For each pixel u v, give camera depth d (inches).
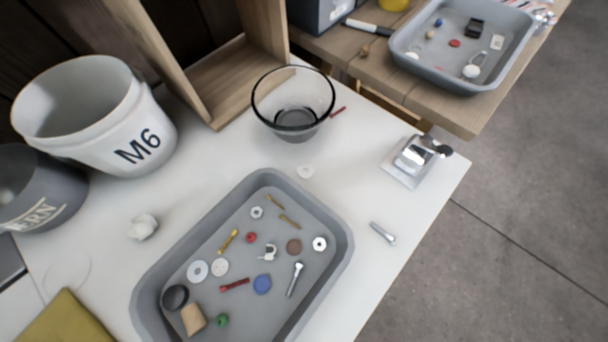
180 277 12.24
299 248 12.68
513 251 39.61
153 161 14.77
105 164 13.04
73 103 14.16
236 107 17.15
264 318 11.31
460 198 44.14
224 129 16.83
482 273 38.18
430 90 17.04
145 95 12.56
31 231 13.16
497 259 39.09
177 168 15.44
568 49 62.53
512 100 54.87
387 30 19.44
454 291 37.09
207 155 15.85
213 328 11.17
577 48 62.62
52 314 11.57
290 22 21.06
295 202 13.85
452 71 17.67
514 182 45.37
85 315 11.51
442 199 14.02
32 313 11.78
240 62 19.40
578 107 53.44
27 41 12.77
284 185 13.69
